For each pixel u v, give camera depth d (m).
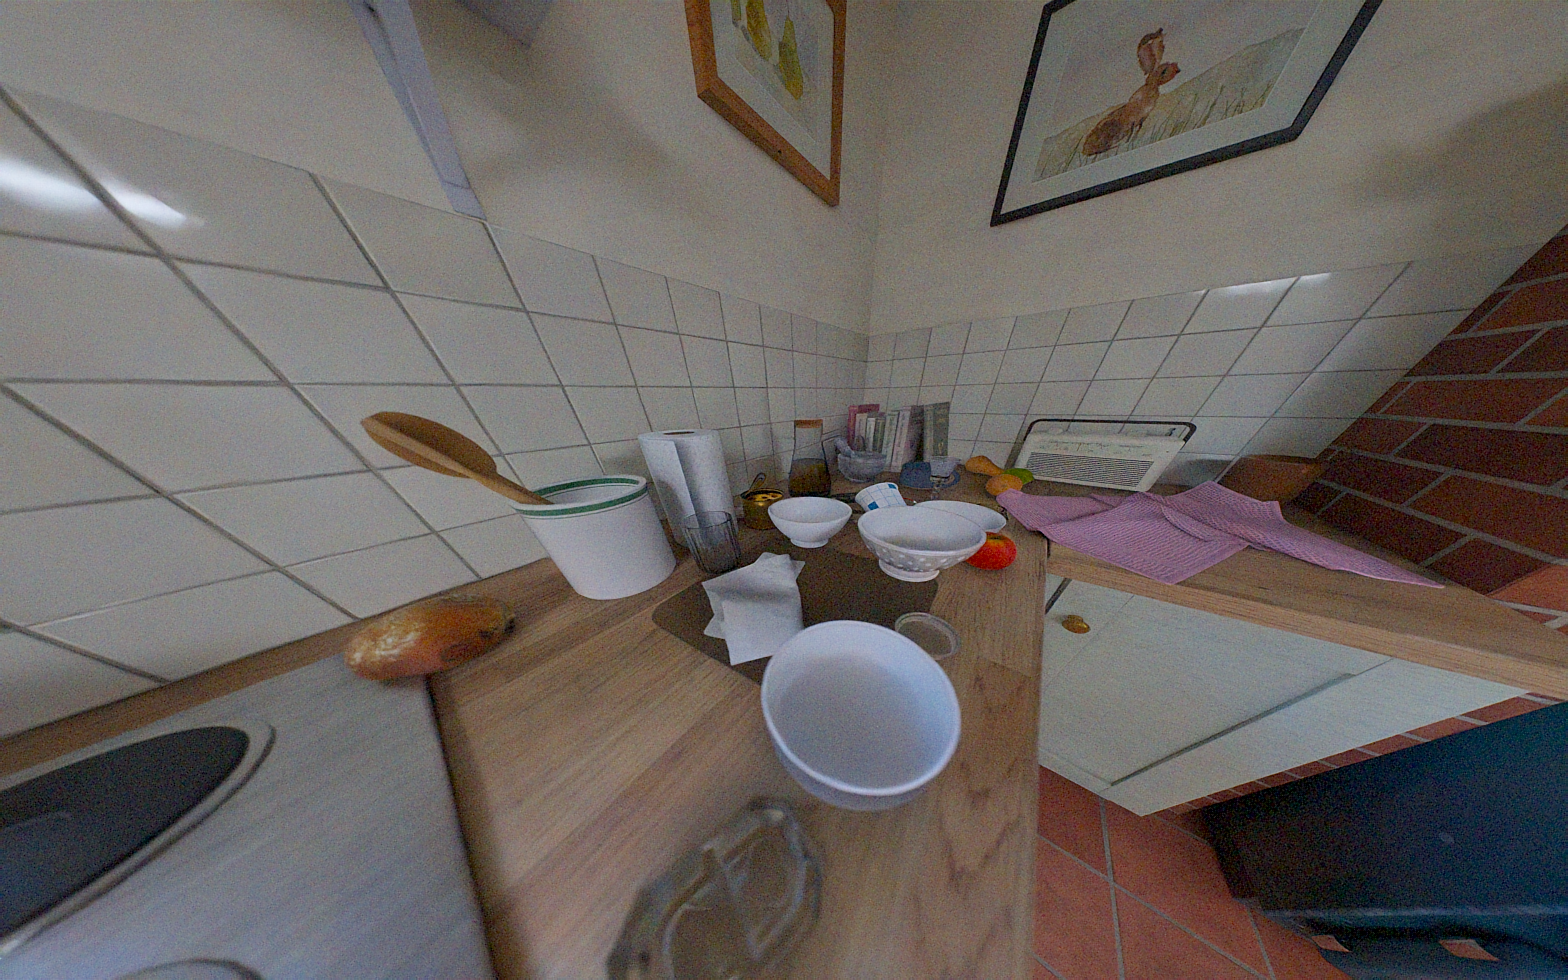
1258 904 0.557
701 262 0.489
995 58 0.578
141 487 0.227
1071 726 0.615
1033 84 0.562
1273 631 0.362
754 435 0.707
